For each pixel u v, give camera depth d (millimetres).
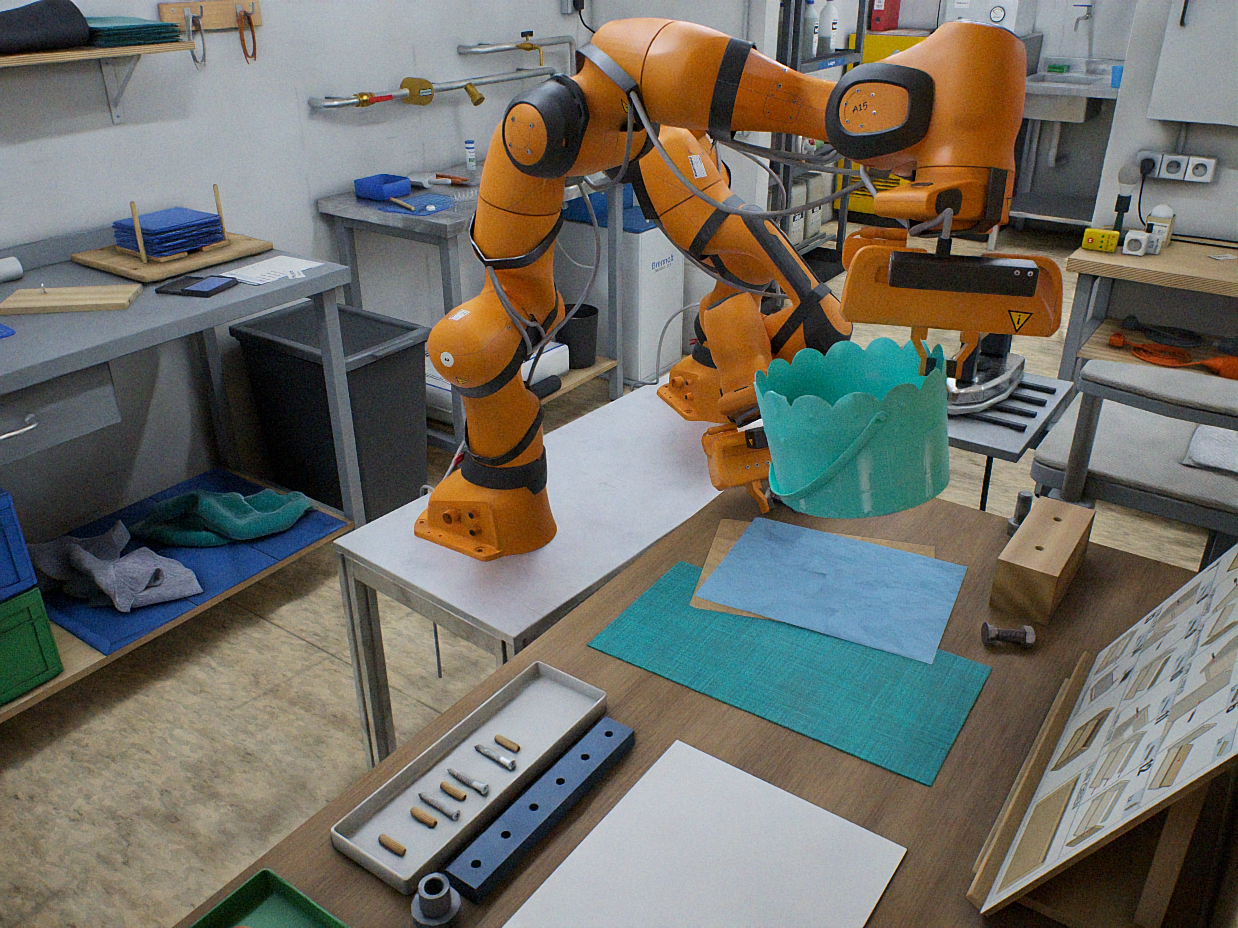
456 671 2492
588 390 4041
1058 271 934
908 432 918
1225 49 2783
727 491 1537
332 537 2737
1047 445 1556
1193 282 2734
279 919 864
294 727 2318
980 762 1029
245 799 2125
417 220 2941
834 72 5948
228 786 2158
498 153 1282
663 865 913
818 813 966
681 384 1999
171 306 2242
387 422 2918
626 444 1872
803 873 904
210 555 2628
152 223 2500
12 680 2119
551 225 1337
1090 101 5396
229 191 2926
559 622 1245
